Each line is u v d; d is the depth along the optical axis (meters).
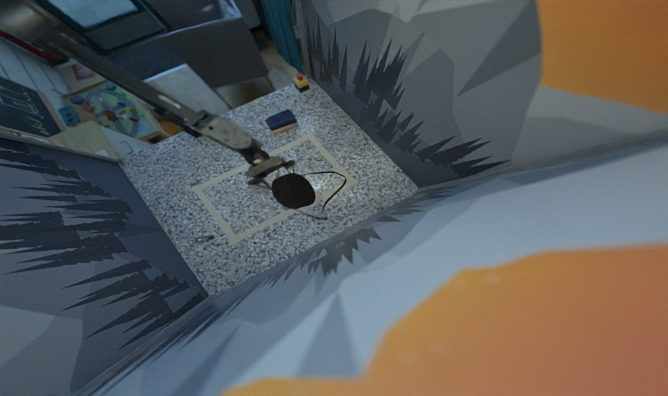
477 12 0.242
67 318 0.355
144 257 0.559
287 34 0.867
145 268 0.538
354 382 0.104
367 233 0.447
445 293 0.135
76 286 0.396
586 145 0.247
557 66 0.219
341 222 0.691
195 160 0.739
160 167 0.735
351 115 0.745
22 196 0.428
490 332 0.095
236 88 1.752
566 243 0.126
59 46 0.254
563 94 0.231
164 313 0.496
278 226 0.690
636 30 0.167
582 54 0.199
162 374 0.237
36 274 0.362
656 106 0.185
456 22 0.266
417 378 0.090
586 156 0.245
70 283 0.392
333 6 0.428
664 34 0.158
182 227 0.692
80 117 1.048
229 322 0.306
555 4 0.191
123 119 1.151
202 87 1.756
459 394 0.077
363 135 0.754
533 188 0.237
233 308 0.379
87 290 0.406
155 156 0.743
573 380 0.066
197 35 1.033
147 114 1.143
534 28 0.213
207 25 1.005
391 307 0.149
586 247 0.115
